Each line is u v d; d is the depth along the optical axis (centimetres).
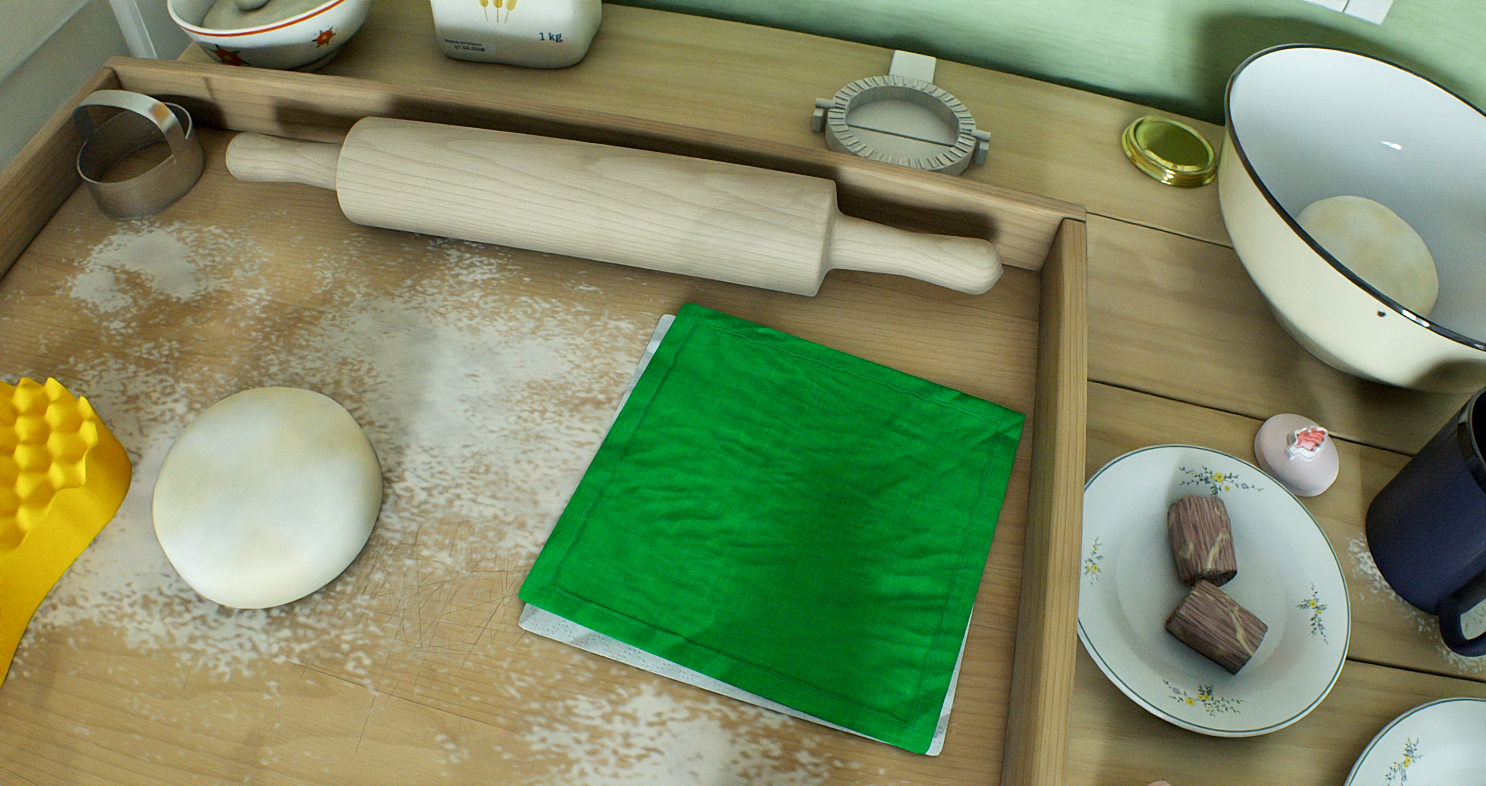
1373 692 40.8
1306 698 38.6
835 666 39.0
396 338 47.8
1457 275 54.7
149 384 45.4
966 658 39.8
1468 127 53.2
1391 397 51.5
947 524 43.1
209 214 52.7
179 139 51.3
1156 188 60.5
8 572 35.7
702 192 46.7
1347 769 38.6
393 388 46.0
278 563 37.2
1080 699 40.5
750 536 42.3
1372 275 49.7
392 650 38.5
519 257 51.5
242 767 35.0
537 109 51.9
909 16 67.3
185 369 46.1
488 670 38.3
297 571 37.8
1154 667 39.9
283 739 35.9
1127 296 54.6
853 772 36.8
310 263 50.7
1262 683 39.6
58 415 39.5
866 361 48.2
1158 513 45.0
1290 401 50.8
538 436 45.0
